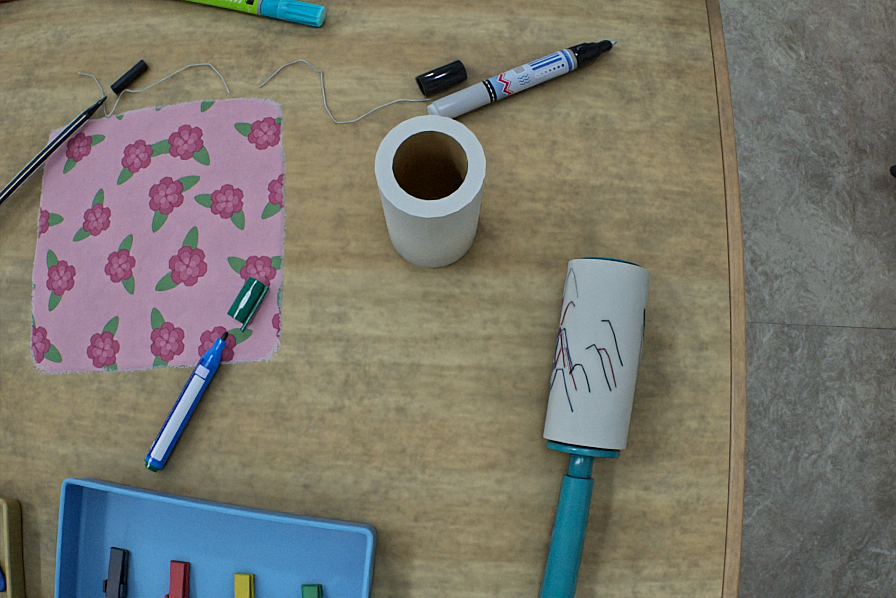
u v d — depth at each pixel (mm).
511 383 443
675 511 428
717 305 453
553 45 487
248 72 482
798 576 1174
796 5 1402
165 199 463
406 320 450
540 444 436
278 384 441
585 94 480
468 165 364
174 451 432
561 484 412
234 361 443
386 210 388
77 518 414
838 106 1355
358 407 439
